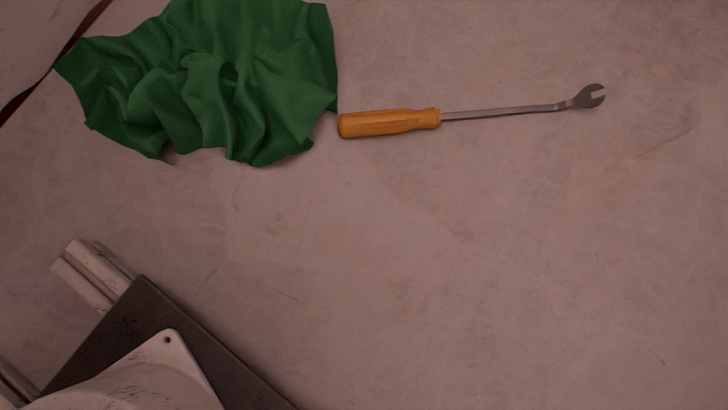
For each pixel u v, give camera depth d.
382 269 0.348
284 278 0.351
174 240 0.359
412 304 0.343
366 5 0.379
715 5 0.364
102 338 0.315
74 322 0.354
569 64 0.363
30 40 0.358
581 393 0.328
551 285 0.340
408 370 0.337
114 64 0.371
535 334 0.335
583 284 0.339
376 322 0.343
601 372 0.329
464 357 0.336
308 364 0.341
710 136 0.349
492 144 0.357
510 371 0.333
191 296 0.352
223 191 0.363
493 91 0.363
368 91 0.368
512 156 0.355
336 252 0.351
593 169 0.350
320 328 0.344
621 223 0.343
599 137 0.353
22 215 0.369
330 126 0.366
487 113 0.351
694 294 0.334
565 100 0.347
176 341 0.307
